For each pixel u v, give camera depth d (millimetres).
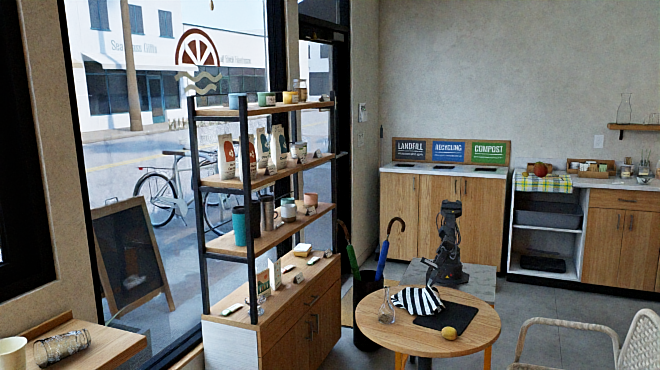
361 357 3034
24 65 1447
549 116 4176
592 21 3913
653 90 3847
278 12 2873
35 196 1507
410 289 2188
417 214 4366
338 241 4227
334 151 2880
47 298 1547
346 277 4271
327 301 2875
